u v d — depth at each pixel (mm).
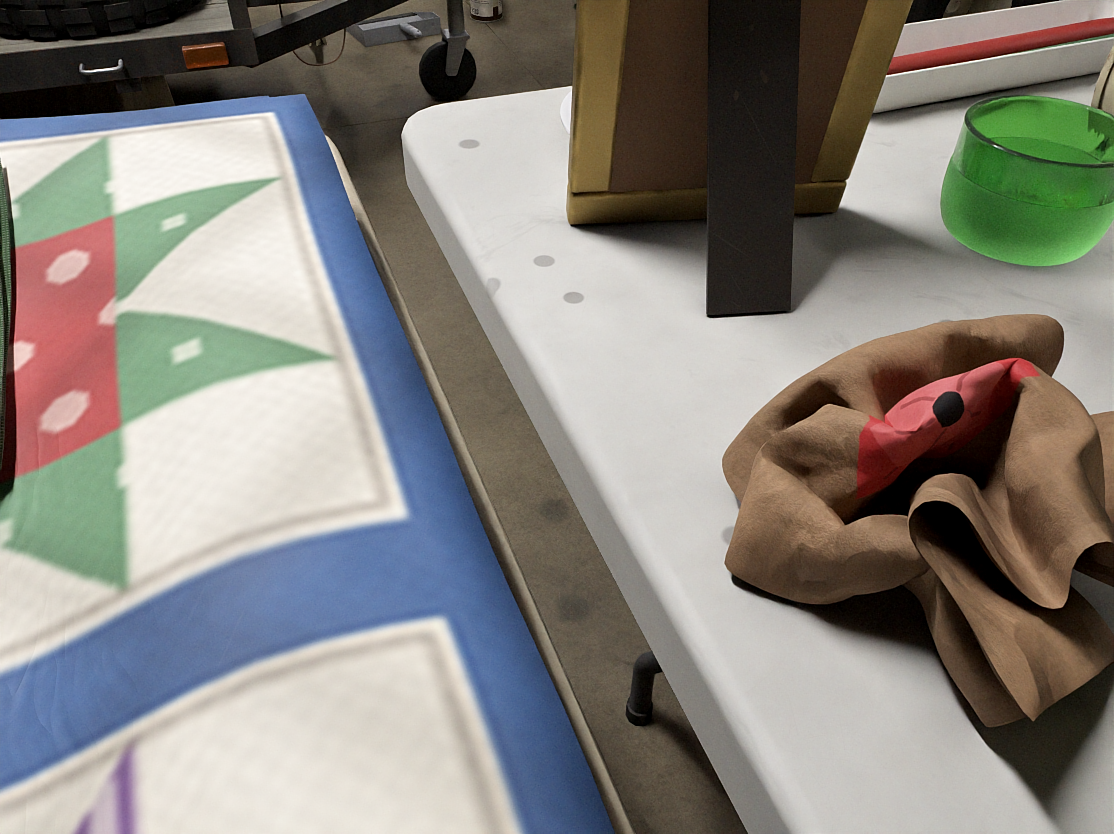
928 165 554
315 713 205
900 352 315
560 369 402
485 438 1452
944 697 283
